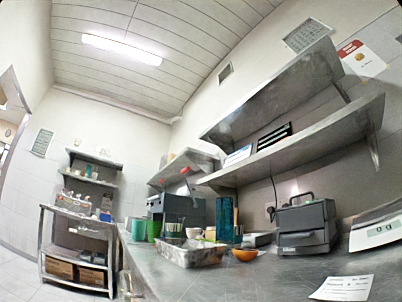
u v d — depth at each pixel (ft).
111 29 3.773
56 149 4.733
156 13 3.535
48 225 3.452
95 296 2.514
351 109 0.825
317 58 1.304
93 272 3.078
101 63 5.177
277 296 0.358
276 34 2.927
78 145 5.090
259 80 3.294
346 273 0.291
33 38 1.870
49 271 2.024
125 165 6.603
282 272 0.610
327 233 0.702
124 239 1.717
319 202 0.851
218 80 5.181
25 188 3.206
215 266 0.918
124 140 7.005
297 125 2.196
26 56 2.060
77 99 6.010
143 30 4.123
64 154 4.939
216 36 4.505
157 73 6.164
